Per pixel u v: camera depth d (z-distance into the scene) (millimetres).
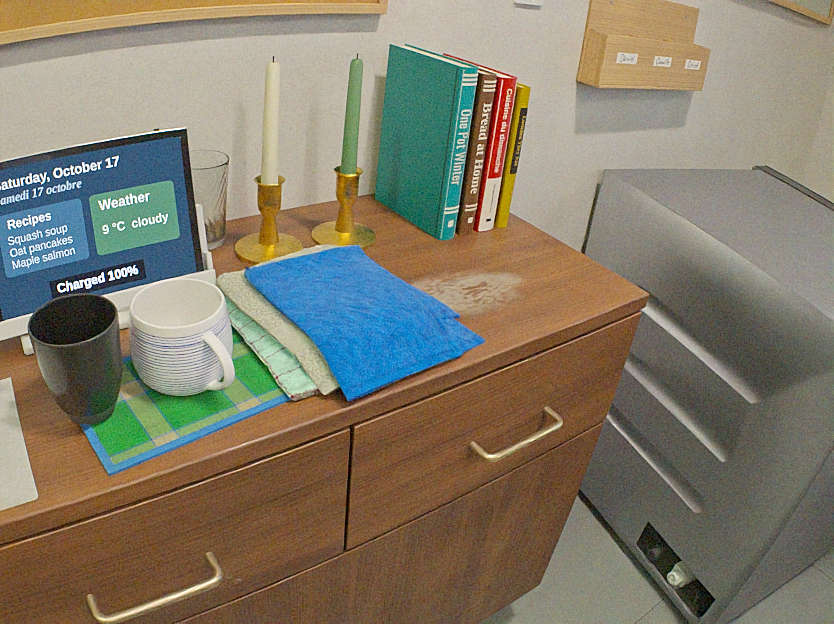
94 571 508
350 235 889
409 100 910
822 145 2175
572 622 1297
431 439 714
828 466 962
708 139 1653
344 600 783
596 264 926
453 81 825
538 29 1101
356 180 854
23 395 555
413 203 962
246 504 586
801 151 2156
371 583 801
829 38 1912
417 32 960
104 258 654
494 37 1053
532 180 1290
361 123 987
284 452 585
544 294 832
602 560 1454
